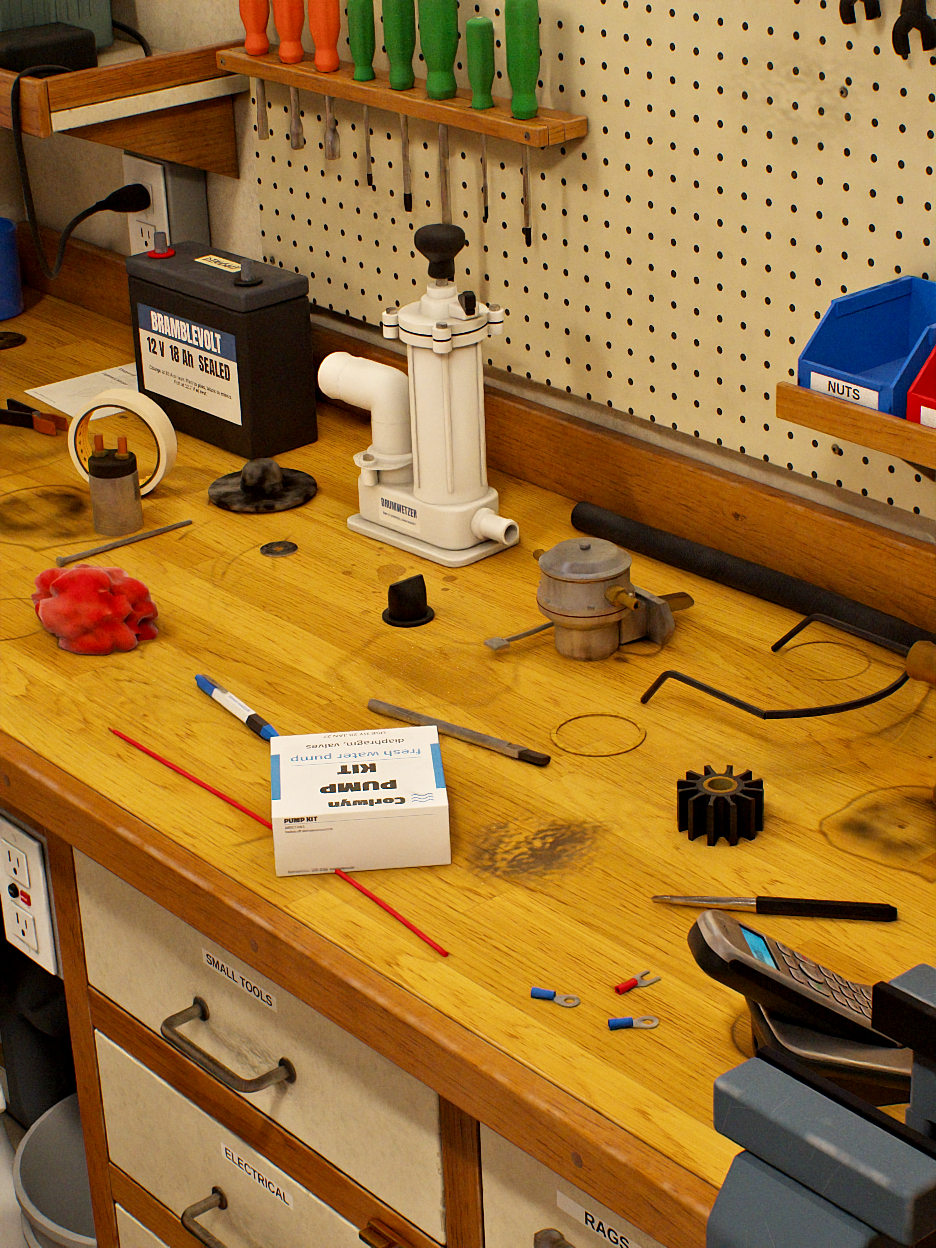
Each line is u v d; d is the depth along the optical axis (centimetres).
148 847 166.0
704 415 200.8
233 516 217.6
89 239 271.8
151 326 234.8
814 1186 108.5
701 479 204.1
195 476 226.5
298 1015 163.9
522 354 216.4
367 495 211.8
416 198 221.3
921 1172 105.2
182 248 236.4
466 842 164.8
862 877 158.9
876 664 186.4
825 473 192.2
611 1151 134.5
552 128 198.8
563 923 155.3
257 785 173.0
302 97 229.9
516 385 222.2
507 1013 146.5
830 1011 135.9
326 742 168.8
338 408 241.4
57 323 269.0
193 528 215.4
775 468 199.8
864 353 177.6
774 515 198.7
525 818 167.4
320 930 155.7
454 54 206.8
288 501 218.0
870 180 179.9
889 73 175.6
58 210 275.1
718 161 191.2
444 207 212.5
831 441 190.7
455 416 202.8
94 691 187.4
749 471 202.3
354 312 233.7
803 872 159.7
